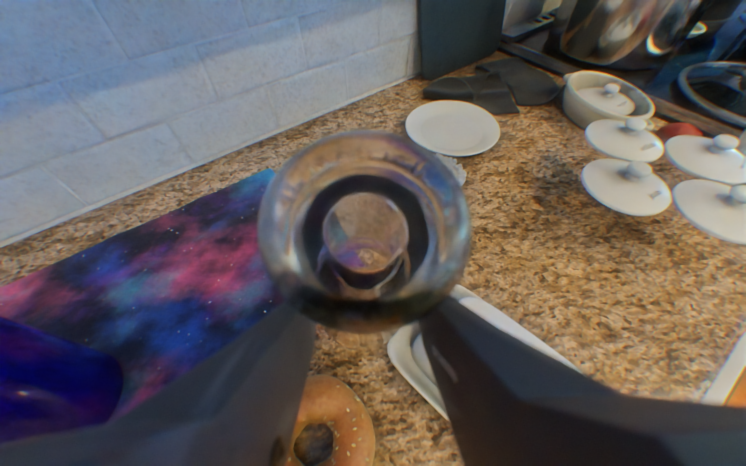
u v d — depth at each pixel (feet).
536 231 1.280
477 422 0.197
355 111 1.858
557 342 1.005
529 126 1.726
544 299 1.096
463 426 0.221
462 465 0.817
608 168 1.114
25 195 1.241
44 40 1.004
